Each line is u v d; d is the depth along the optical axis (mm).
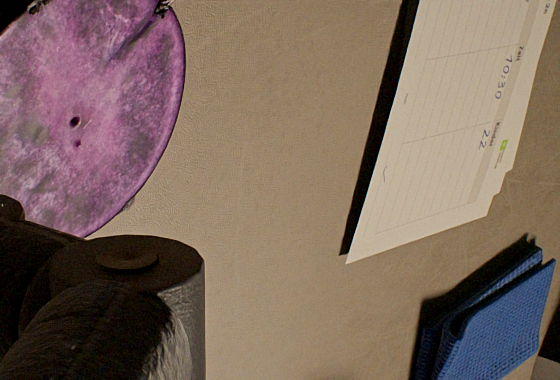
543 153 633
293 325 523
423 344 609
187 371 140
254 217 473
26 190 337
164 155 422
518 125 594
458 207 581
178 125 421
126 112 351
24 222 159
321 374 555
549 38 590
